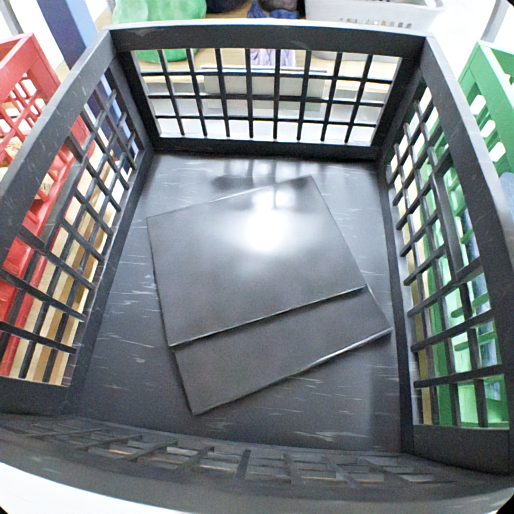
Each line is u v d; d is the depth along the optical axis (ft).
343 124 1.310
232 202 1.306
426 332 0.884
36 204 1.421
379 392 1.001
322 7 3.422
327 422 0.966
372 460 0.832
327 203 1.360
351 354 1.063
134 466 0.461
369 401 0.990
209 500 0.393
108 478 0.407
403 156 1.139
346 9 3.404
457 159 0.751
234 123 4.508
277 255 1.183
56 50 4.645
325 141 1.410
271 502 0.390
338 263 1.159
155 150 1.548
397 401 0.984
